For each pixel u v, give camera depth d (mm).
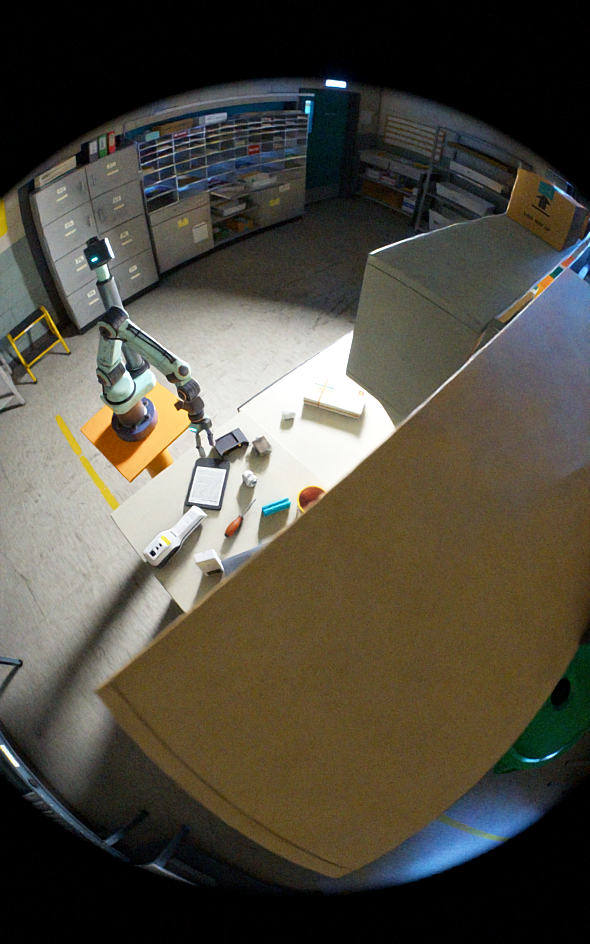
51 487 2216
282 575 259
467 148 2155
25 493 2189
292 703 224
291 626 245
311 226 3566
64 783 1384
